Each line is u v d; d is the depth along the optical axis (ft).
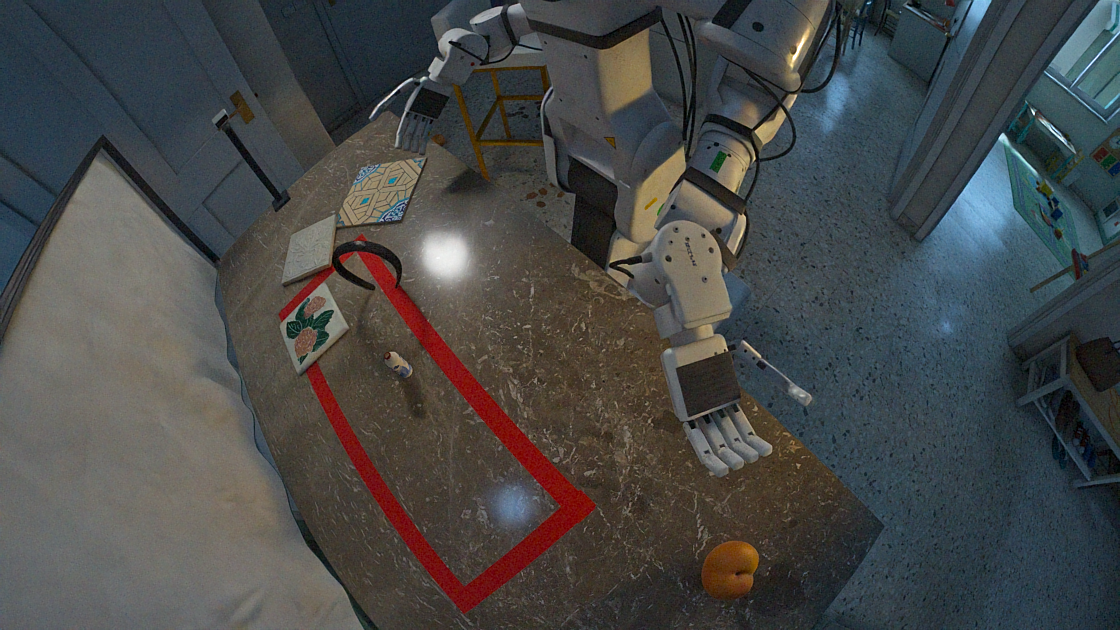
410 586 1.679
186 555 0.810
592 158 2.093
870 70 7.955
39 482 0.329
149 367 1.233
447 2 7.404
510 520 1.824
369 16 6.298
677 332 1.420
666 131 1.699
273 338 2.396
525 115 7.013
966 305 4.582
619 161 1.846
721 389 1.463
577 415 2.029
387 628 1.560
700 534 1.713
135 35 1.285
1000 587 2.365
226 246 3.925
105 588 0.363
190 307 2.035
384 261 2.560
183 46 1.826
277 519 1.665
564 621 1.577
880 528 1.542
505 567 1.719
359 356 2.272
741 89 1.576
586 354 2.164
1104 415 1.840
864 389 4.323
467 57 2.157
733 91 1.583
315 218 2.858
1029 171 6.195
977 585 2.560
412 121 2.451
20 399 0.349
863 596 3.128
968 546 2.926
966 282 4.766
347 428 2.079
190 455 1.225
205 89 2.420
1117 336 1.762
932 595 2.785
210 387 1.836
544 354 2.183
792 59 0.835
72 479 0.455
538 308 2.303
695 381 1.458
